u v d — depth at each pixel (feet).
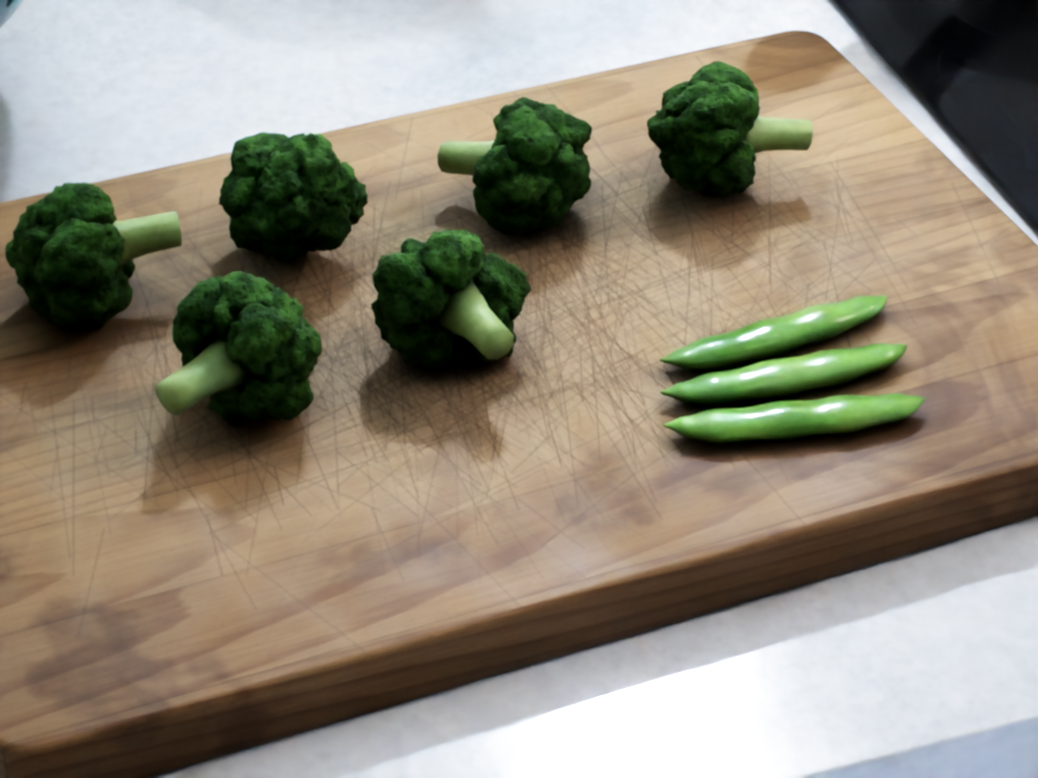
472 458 2.554
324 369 2.661
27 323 2.715
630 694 2.407
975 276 2.801
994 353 2.696
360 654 2.340
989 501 2.562
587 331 2.716
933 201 2.911
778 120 2.878
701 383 2.609
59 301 2.643
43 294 2.666
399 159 2.964
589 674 2.427
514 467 2.544
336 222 2.740
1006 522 2.590
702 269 2.805
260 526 2.472
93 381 2.641
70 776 2.275
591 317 2.735
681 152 2.838
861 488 2.526
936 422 2.606
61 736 2.255
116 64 3.257
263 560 2.434
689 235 2.854
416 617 2.377
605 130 3.017
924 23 3.333
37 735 2.256
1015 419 2.611
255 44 3.298
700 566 2.448
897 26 3.326
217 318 2.520
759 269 2.806
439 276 2.583
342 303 2.749
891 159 2.977
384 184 2.924
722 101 2.808
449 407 2.615
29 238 2.641
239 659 2.332
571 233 2.854
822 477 2.538
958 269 2.811
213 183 2.922
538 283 2.781
